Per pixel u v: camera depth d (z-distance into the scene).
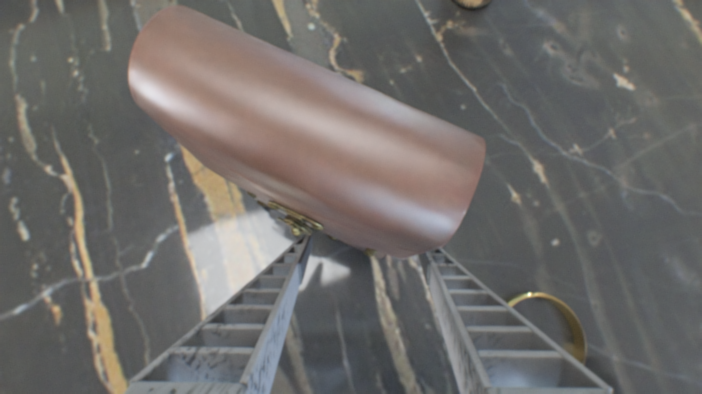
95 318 0.257
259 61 0.105
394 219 0.107
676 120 0.317
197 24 0.108
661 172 0.305
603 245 0.288
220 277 0.268
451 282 0.121
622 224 0.293
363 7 0.327
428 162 0.100
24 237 0.267
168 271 0.267
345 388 0.255
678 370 0.269
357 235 0.155
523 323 0.095
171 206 0.278
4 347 0.250
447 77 0.315
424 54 0.319
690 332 0.276
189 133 0.114
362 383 0.256
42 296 0.258
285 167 0.107
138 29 0.310
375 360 0.260
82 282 0.262
